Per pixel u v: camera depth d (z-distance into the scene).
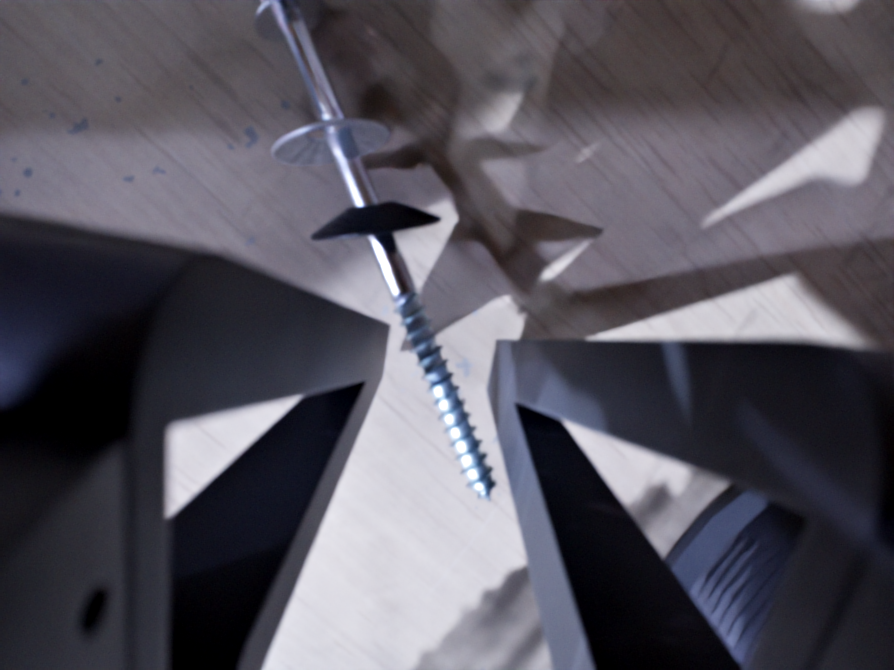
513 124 0.110
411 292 0.093
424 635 0.114
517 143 0.110
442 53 0.107
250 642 0.051
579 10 0.110
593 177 0.112
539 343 0.079
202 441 0.107
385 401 0.110
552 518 0.068
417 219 0.089
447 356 0.111
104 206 0.103
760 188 0.116
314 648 0.112
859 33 0.116
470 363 0.112
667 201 0.114
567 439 0.082
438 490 0.113
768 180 0.116
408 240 0.109
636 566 0.064
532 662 0.116
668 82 0.112
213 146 0.104
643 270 0.114
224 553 0.058
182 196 0.104
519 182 0.110
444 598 0.114
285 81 0.105
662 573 0.064
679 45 0.112
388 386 0.110
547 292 0.112
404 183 0.108
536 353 0.080
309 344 0.052
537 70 0.109
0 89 0.100
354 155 0.094
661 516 0.117
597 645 0.055
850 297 0.120
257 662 0.055
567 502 0.071
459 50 0.108
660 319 0.115
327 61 0.105
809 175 0.117
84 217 0.102
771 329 0.118
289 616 0.111
